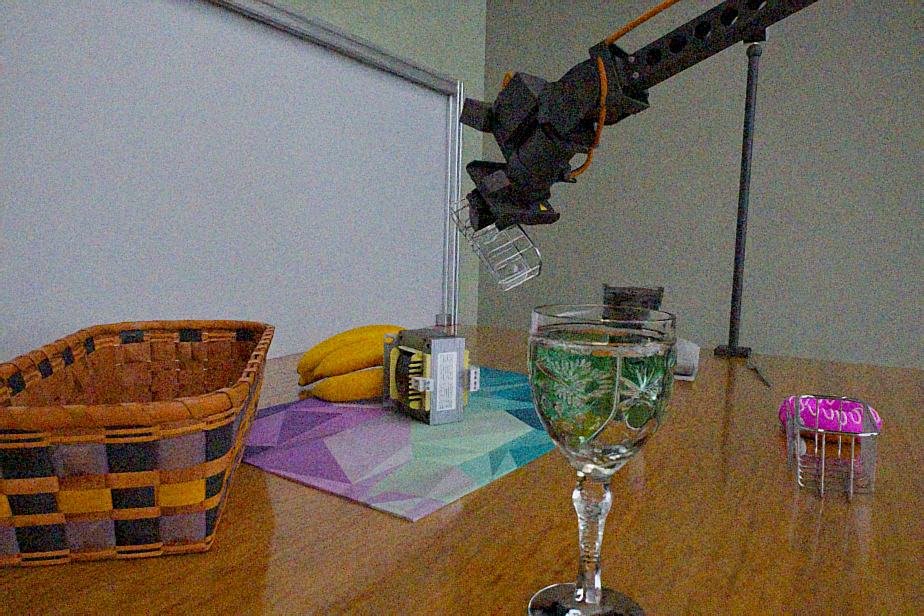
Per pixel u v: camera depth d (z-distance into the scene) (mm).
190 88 934
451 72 1999
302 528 483
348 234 1265
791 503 554
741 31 646
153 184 894
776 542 481
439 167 1538
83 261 818
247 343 754
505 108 810
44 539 415
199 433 423
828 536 494
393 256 1402
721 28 648
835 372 1129
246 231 1043
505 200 832
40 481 401
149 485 417
